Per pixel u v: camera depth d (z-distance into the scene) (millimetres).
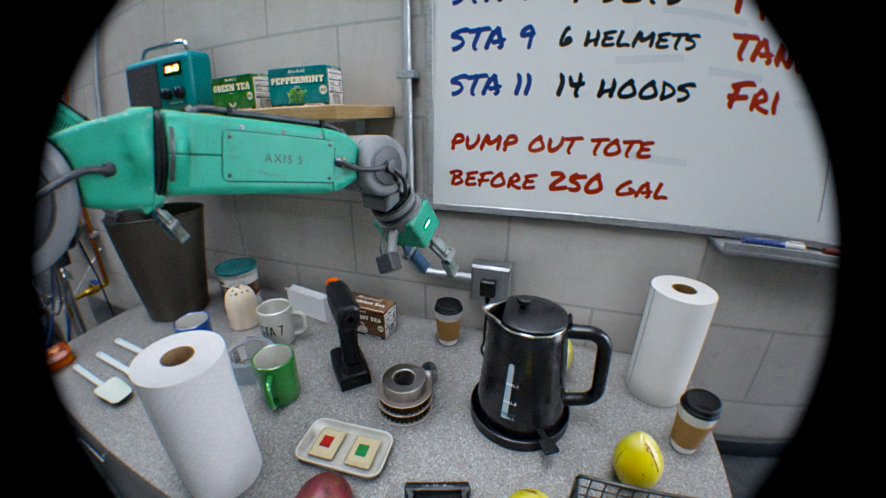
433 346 831
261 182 318
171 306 894
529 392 538
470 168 753
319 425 603
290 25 777
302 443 561
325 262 990
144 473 485
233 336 860
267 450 557
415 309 948
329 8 736
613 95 619
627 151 645
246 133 297
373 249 923
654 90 593
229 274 906
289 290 960
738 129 567
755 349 695
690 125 593
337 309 630
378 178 405
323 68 650
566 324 532
